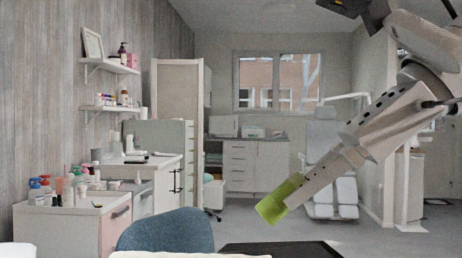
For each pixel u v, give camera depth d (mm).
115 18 2982
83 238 1617
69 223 1619
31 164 1921
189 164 3284
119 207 1802
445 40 329
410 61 420
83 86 2466
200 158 3587
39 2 1961
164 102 3604
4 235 1716
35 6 1927
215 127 5982
